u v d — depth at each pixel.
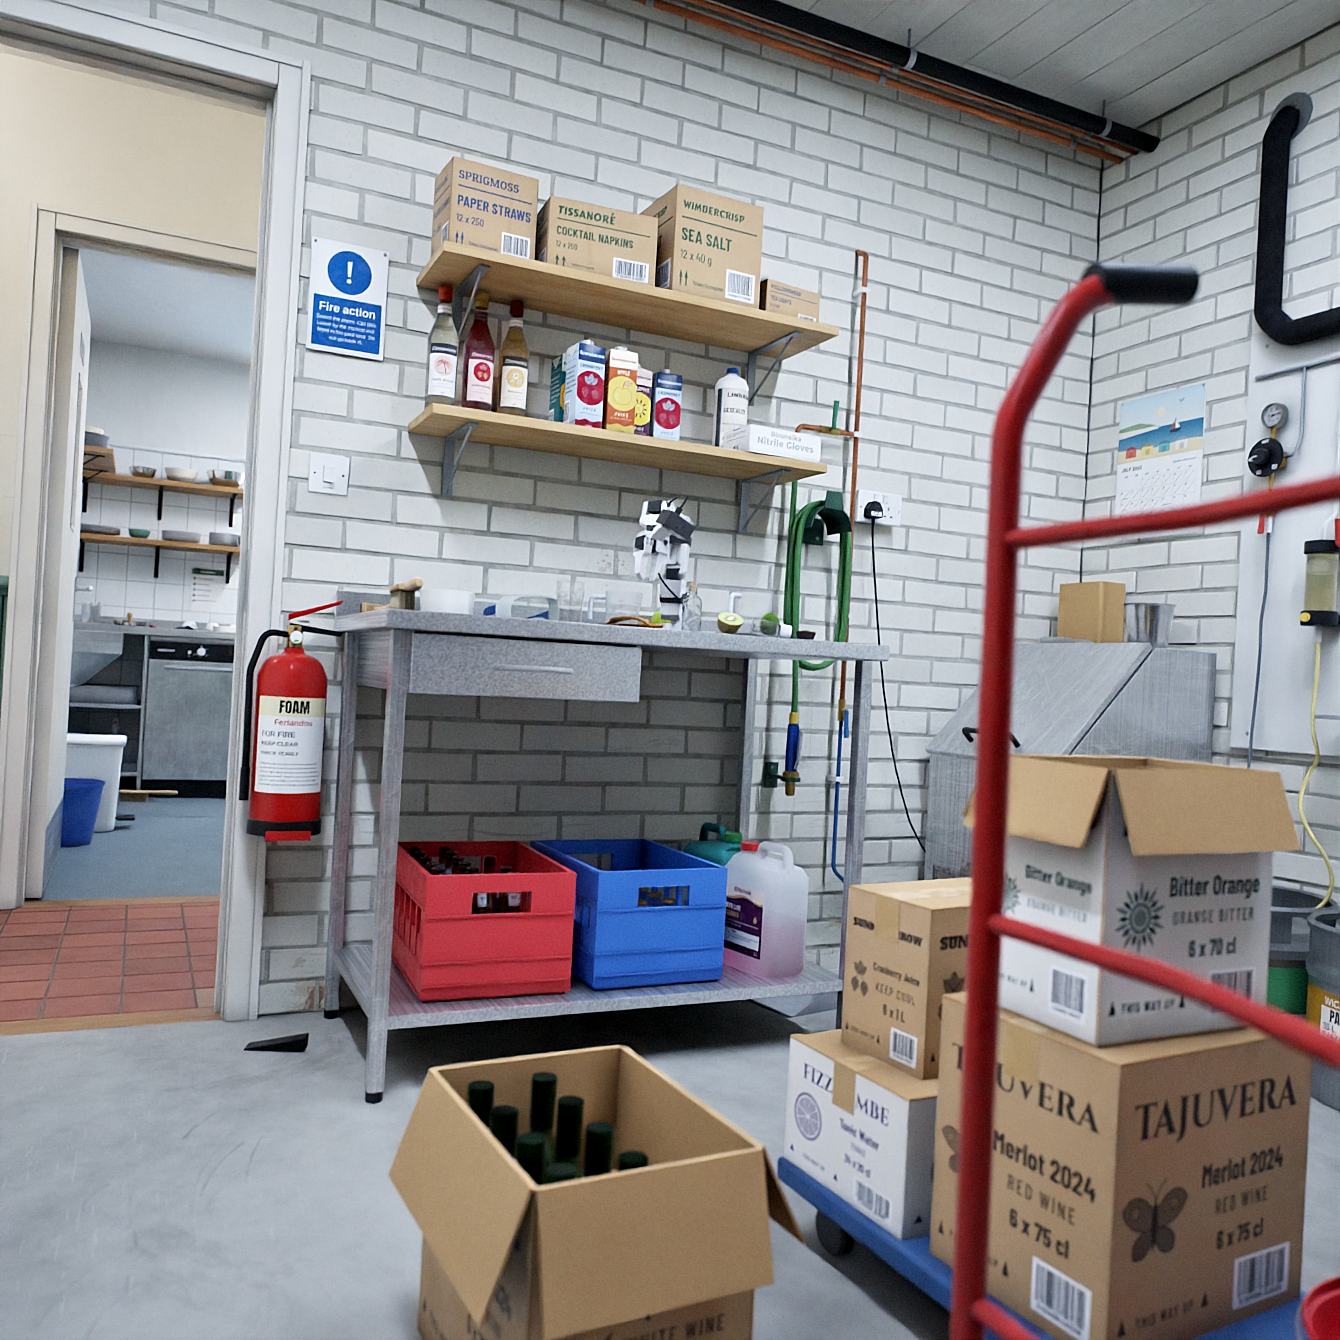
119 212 3.444
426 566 2.617
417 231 2.594
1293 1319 1.253
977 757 0.842
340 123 2.516
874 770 3.173
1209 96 3.152
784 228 3.013
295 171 2.454
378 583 2.570
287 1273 1.450
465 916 2.148
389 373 2.573
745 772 2.921
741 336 2.822
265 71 2.425
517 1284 1.074
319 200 2.500
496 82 2.668
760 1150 1.164
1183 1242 1.192
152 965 2.831
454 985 2.141
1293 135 2.902
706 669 2.941
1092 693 2.870
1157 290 0.867
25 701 3.340
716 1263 1.112
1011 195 3.348
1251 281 3.003
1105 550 3.408
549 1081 1.352
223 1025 2.403
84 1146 1.786
